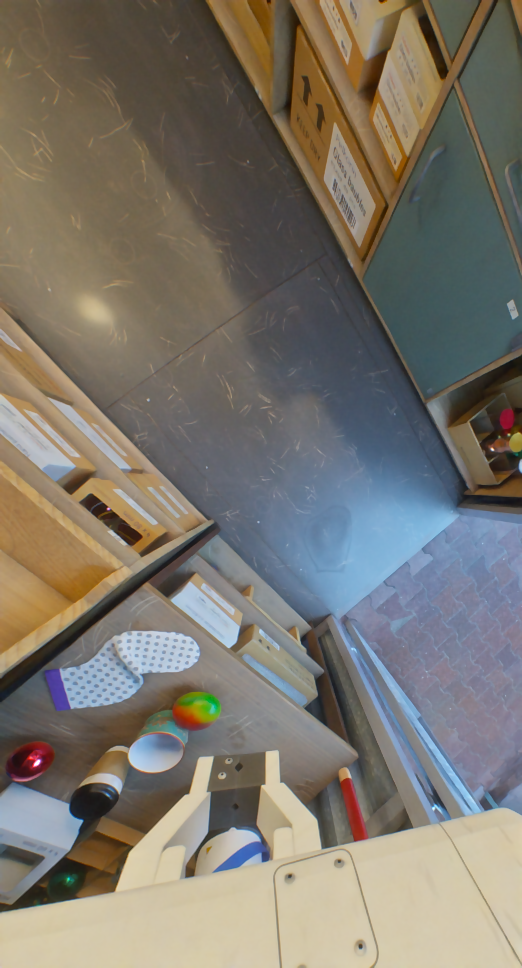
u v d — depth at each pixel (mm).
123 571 476
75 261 936
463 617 1906
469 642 1981
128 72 856
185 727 538
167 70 882
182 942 59
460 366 1055
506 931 72
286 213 1087
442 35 524
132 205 945
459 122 594
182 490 1214
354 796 585
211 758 111
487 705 2210
